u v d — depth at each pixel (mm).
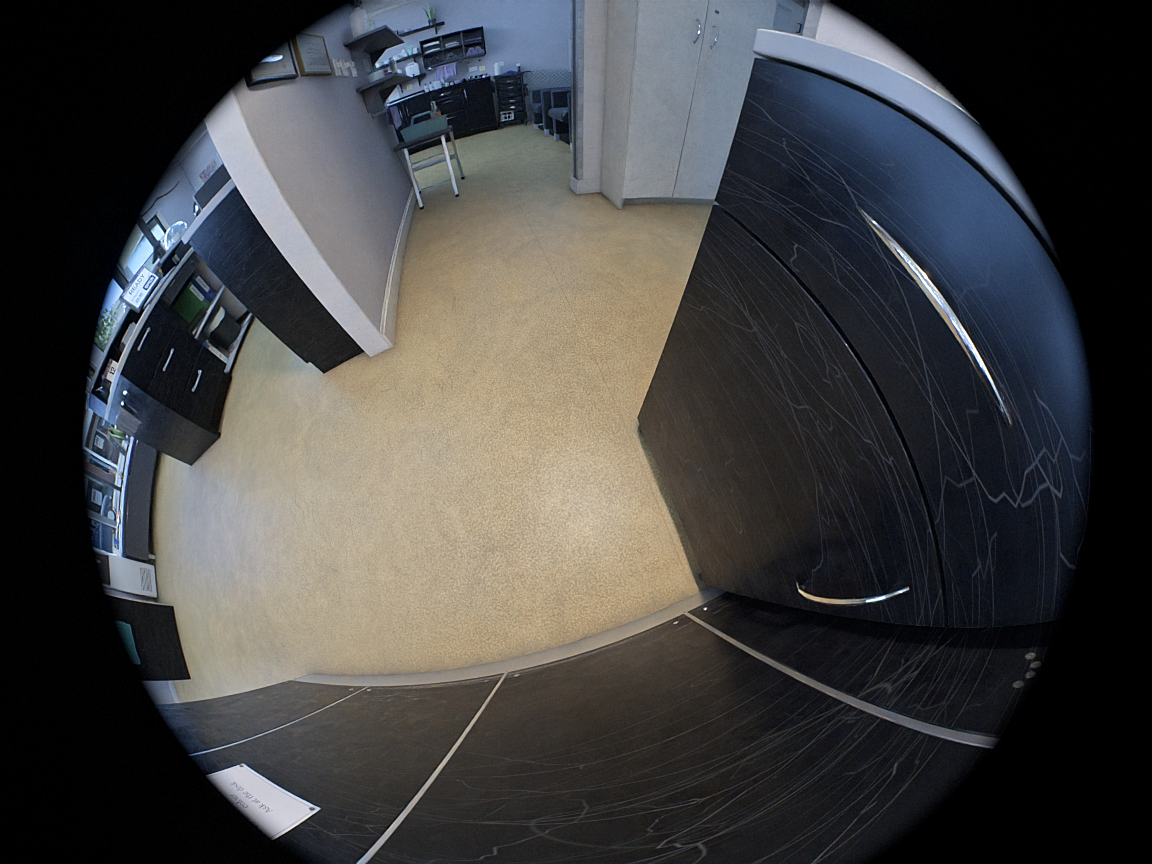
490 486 747
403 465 761
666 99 655
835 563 215
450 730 262
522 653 601
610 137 951
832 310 157
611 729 227
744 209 187
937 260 60
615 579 672
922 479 115
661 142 886
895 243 71
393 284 977
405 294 1019
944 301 57
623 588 664
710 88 577
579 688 354
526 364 879
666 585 666
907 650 110
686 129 817
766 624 330
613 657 443
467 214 1265
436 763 178
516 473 761
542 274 1035
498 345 906
